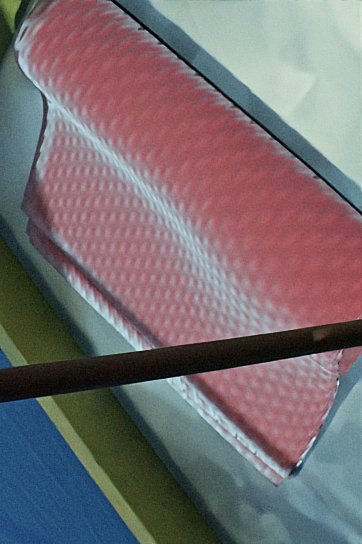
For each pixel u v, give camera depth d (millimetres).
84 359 106
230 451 473
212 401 459
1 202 523
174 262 435
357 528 433
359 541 435
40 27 401
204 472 495
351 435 412
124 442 514
